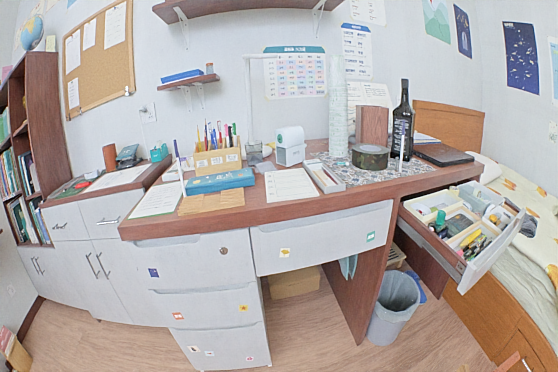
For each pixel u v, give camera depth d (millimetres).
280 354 824
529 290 288
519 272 376
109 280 729
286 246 520
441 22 921
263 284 1237
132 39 729
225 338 615
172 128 932
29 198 549
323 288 1163
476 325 572
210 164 678
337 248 553
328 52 935
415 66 1018
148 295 783
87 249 656
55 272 693
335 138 737
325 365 747
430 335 715
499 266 509
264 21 840
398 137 660
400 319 644
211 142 712
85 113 783
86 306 759
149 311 817
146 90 842
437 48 990
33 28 302
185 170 768
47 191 609
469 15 901
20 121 462
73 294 763
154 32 753
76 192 592
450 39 971
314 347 839
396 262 1201
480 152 1315
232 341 626
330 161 717
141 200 551
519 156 832
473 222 451
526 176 762
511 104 833
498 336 397
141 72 806
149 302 798
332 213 531
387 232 573
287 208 478
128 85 800
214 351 638
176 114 914
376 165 599
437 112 1089
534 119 589
